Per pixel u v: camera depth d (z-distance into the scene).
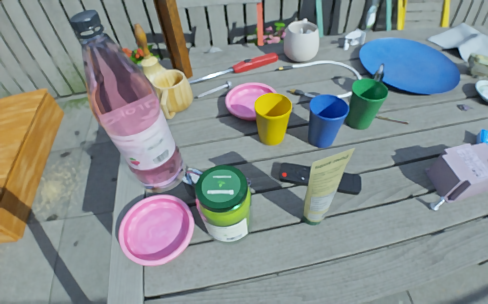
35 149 1.447
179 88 0.584
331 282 0.388
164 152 0.417
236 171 0.371
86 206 1.331
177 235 0.440
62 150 1.593
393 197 0.471
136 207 0.454
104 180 1.429
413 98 0.635
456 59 0.741
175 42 0.644
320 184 0.349
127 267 0.417
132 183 0.520
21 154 1.323
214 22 1.650
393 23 1.832
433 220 0.437
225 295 0.386
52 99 1.682
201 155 0.556
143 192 0.507
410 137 0.557
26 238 1.224
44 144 1.538
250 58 0.779
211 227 0.382
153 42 1.684
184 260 0.421
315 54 0.726
